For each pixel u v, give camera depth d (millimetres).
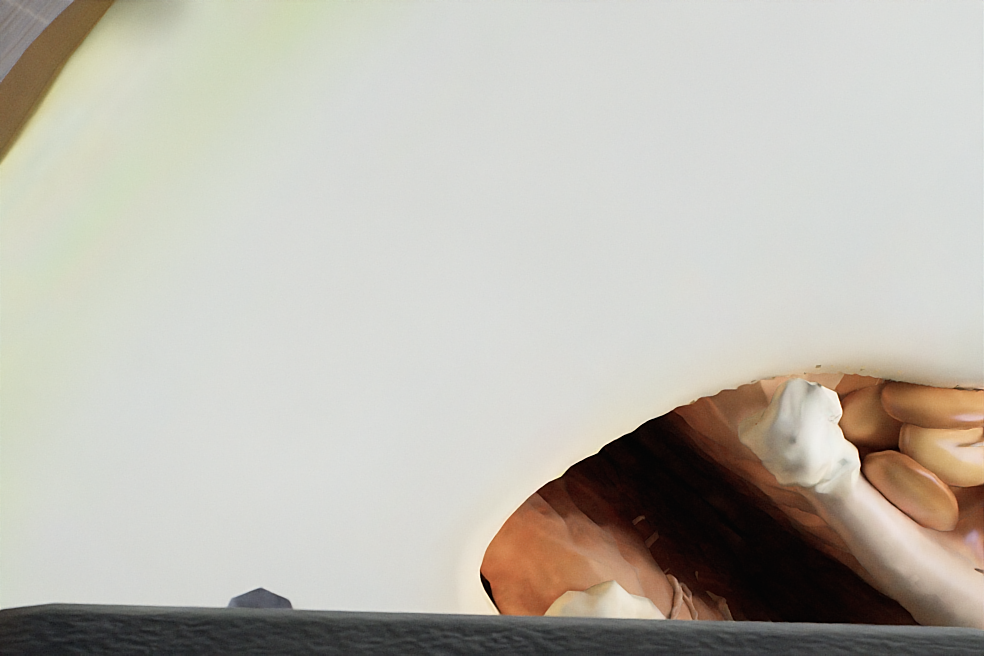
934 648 59
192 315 127
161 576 133
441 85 128
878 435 152
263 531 134
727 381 142
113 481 129
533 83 129
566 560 152
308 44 124
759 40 133
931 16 137
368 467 135
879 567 154
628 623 61
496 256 133
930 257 143
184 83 122
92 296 125
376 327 132
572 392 138
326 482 134
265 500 133
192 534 132
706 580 174
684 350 139
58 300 124
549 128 131
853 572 172
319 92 125
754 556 197
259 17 123
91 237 124
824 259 140
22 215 122
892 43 136
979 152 141
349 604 138
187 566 133
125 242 125
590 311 136
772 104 135
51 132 121
